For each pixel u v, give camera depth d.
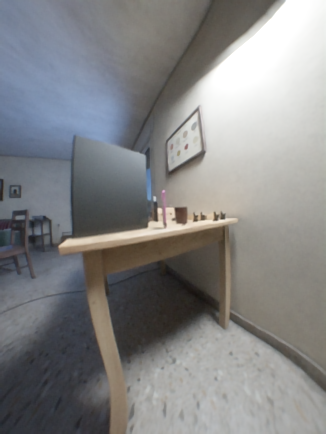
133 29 0.757
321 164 0.351
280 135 0.462
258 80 0.496
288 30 0.374
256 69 0.491
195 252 1.002
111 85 1.273
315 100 0.335
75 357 0.448
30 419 0.323
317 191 0.370
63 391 0.350
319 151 0.352
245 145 0.608
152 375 0.400
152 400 0.325
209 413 0.298
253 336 0.541
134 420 0.295
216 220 0.567
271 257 0.519
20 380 0.386
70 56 0.866
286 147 0.449
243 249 0.644
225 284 0.631
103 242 0.277
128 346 0.545
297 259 0.427
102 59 0.951
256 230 0.583
